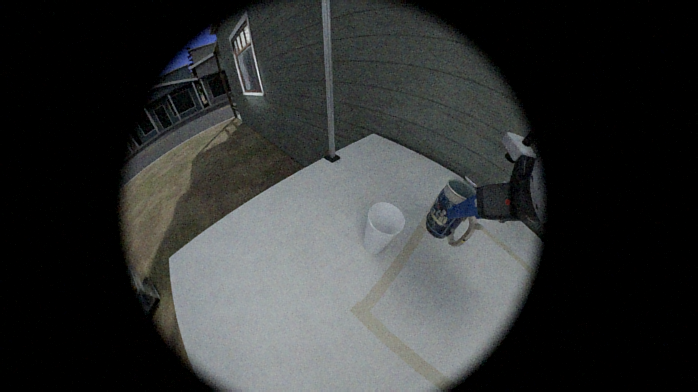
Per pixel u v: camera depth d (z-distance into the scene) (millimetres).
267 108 2076
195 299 300
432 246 399
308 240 433
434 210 278
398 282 343
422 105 608
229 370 198
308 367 225
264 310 305
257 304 313
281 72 1273
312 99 1208
